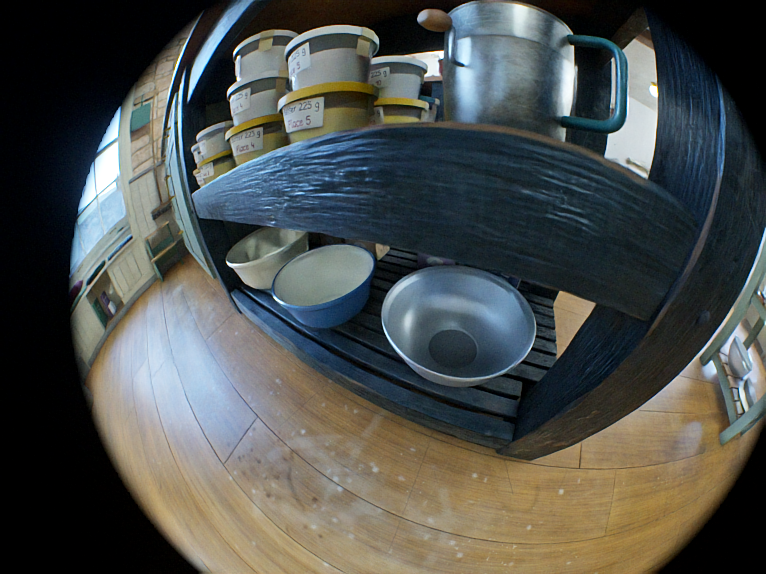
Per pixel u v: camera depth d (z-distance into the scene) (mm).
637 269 76
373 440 344
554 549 127
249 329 524
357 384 348
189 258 933
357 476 280
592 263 89
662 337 80
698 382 299
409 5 165
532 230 95
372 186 114
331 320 373
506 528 196
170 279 709
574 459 286
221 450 223
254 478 211
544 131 115
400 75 179
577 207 78
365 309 499
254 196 162
